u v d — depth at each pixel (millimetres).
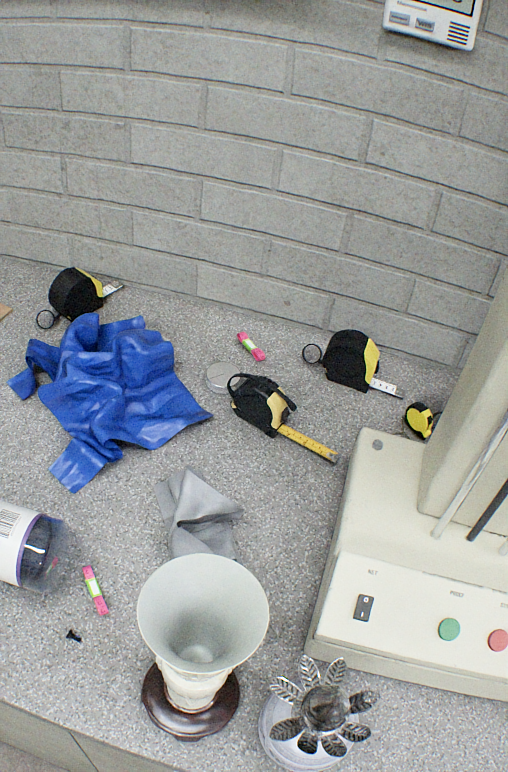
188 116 788
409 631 582
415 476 736
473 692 598
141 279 1034
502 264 784
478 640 570
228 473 805
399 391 902
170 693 575
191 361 933
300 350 957
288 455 827
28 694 607
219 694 591
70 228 1000
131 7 686
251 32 670
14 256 1086
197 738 578
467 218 756
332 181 792
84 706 603
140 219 944
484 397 545
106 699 610
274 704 553
